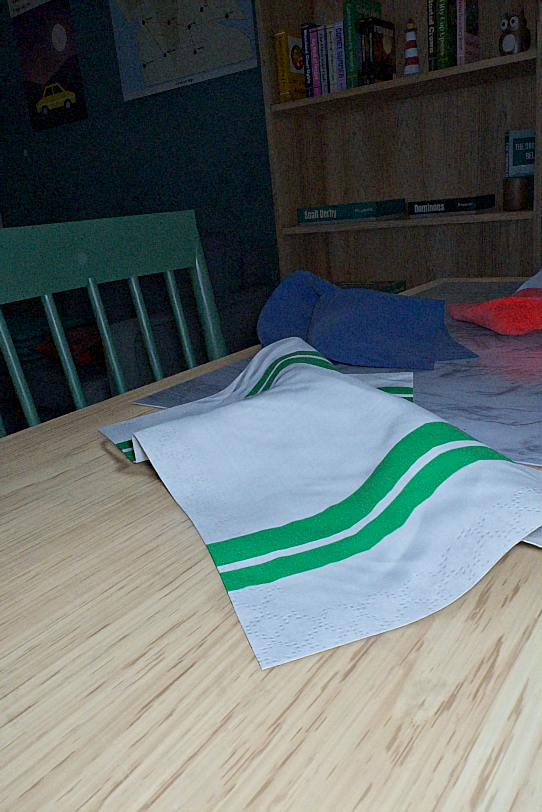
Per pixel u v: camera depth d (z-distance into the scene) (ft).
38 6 9.188
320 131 7.048
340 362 1.510
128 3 8.220
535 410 1.100
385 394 0.895
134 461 1.044
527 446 0.957
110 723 0.518
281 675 0.552
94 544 0.807
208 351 3.121
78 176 9.741
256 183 7.867
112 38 8.551
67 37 9.028
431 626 0.594
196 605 0.661
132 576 0.727
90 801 0.450
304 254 7.048
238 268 7.512
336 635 0.589
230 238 7.371
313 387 0.955
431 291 2.460
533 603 0.612
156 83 8.329
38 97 9.751
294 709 0.513
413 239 6.782
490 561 0.608
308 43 6.041
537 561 0.678
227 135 7.914
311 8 6.694
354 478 0.835
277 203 6.595
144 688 0.553
